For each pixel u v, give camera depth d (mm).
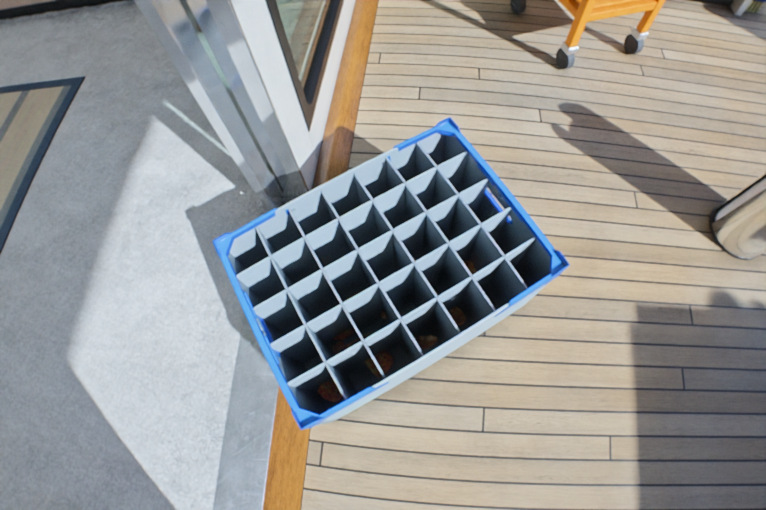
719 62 1152
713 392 784
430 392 835
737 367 799
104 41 1371
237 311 923
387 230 735
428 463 781
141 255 995
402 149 760
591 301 883
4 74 1366
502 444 785
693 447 747
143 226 1028
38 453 814
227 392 855
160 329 917
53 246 1027
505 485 754
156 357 891
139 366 885
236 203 1032
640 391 801
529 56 1179
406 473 776
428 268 744
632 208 964
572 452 767
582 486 740
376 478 775
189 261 979
